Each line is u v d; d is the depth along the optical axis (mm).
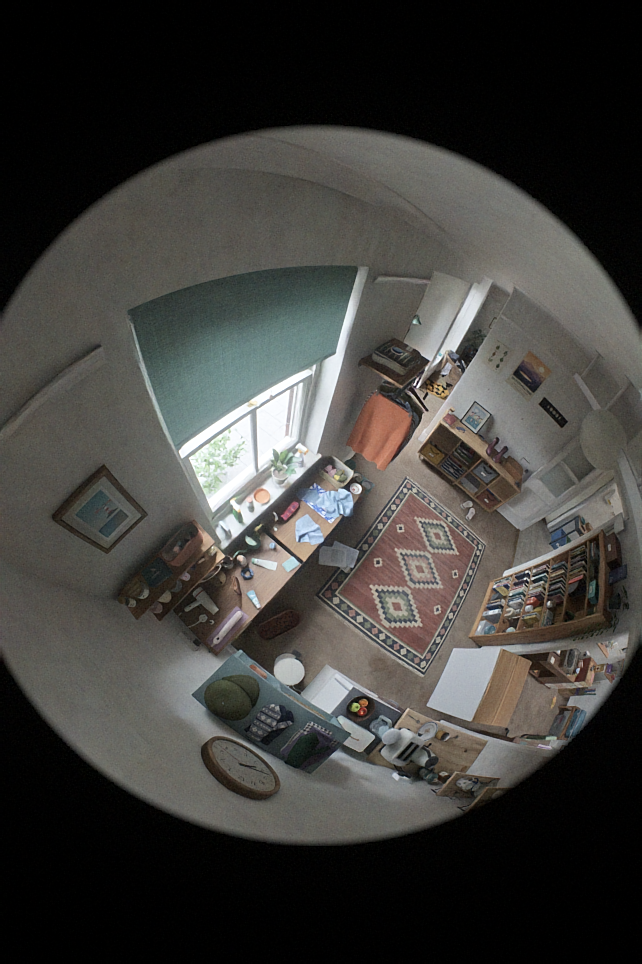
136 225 171
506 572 2725
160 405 595
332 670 1750
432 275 2732
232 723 637
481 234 469
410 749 870
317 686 1675
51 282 122
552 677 1538
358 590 2433
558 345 1472
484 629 2160
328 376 1399
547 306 1164
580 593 1190
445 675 1953
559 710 1443
